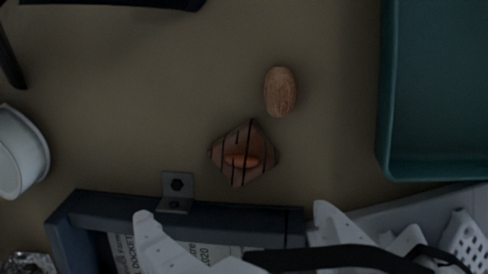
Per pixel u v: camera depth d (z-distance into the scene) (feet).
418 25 0.629
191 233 0.720
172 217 0.748
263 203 0.810
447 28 0.624
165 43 0.693
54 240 0.702
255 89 0.716
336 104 0.715
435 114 0.690
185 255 0.403
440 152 0.719
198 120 0.749
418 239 0.594
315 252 0.358
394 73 0.586
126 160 0.797
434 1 0.607
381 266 0.328
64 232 0.723
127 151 0.788
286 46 0.680
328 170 0.769
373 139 0.735
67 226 0.737
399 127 0.708
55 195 0.855
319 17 0.654
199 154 0.777
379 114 0.679
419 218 0.747
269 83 0.660
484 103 0.670
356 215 0.771
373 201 0.789
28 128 0.734
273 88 0.657
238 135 0.711
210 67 0.706
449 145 0.712
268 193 0.799
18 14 0.682
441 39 0.633
